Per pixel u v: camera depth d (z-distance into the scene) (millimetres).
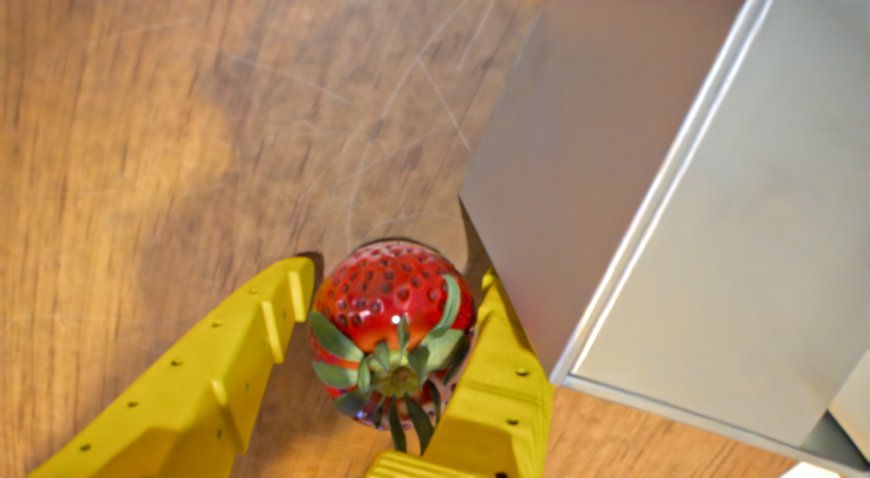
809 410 86
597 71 78
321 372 116
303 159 123
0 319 132
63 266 128
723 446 193
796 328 76
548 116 92
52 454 161
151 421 85
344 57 110
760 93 55
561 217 82
